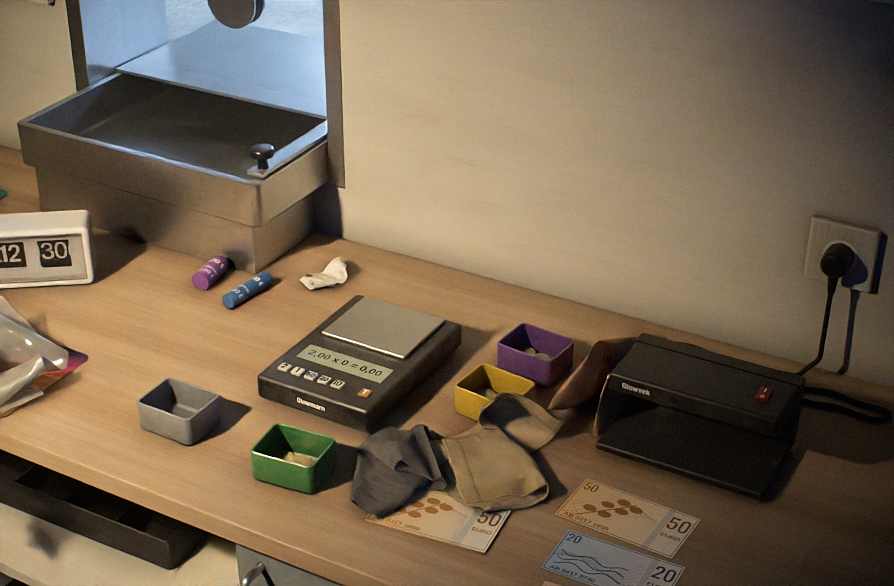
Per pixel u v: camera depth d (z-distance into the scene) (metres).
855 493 1.618
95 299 1.988
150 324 1.932
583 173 1.891
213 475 1.648
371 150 2.049
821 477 1.644
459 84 1.924
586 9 1.781
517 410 1.698
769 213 1.783
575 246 1.950
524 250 1.995
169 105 2.356
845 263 1.714
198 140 2.236
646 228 1.881
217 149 2.207
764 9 1.667
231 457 1.677
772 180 1.761
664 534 1.557
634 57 1.778
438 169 2.005
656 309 1.931
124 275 2.046
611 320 1.942
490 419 1.703
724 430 1.697
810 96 1.687
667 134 1.804
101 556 1.975
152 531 2.015
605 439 1.682
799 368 1.840
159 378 1.820
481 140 1.948
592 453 1.685
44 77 2.312
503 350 1.816
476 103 1.925
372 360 1.783
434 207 2.039
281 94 2.212
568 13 1.796
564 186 1.915
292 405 1.747
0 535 2.011
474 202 2.000
